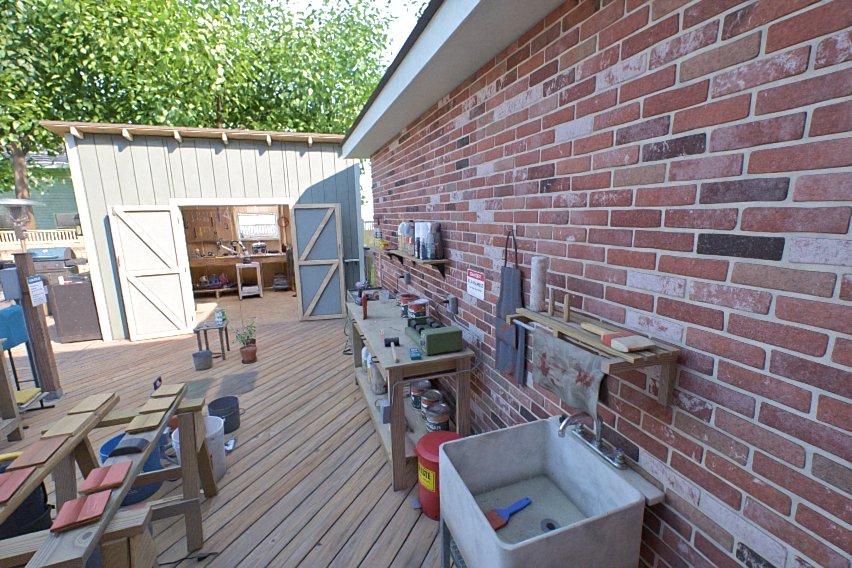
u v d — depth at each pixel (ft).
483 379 7.988
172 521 7.170
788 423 2.921
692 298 3.557
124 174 16.985
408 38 6.929
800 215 2.750
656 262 3.901
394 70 8.469
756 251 3.031
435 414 8.390
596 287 4.705
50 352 12.012
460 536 4.335
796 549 2.938
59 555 3.603
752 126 2.986
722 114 3.184
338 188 20.206
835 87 2.521
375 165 16.369
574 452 4.937
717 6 3.157
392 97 8.873
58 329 17.340
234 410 10.066
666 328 3.840
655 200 3.839
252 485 8.083
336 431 10.028
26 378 13.817
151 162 17.244
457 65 6.837
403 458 7.742
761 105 2.918
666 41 3.609
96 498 4.197
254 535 6.816
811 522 2.832
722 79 3.163
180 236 18.083
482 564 3.796
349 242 20.900
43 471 4.836
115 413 6.451
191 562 6.310
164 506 6.381
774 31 2.806
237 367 14.413
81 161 16.398
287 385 12.799
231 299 26.253
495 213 6.919
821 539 2.795
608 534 3.775
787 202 2.825
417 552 6.405
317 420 10.581
